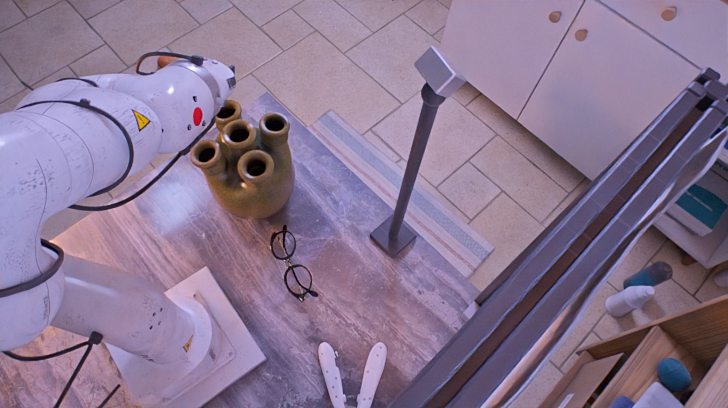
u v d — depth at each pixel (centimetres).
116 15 205.0
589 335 153.4
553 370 148.3
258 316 80.5
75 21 202.8
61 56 194.5
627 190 28.7
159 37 200.5
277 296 82.1
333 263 85.0
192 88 51.7
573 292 25.2
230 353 76.2
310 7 210.7
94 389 74.7
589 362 142.8
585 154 161.8
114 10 206.2
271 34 203.2
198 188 90.4
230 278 83.2
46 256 35.6
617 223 27.0
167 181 90.8
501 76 169.0
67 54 195.0
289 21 206.8
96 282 52.0
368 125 185.0
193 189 90.2
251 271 83.8
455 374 23.9
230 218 88.0
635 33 123.1
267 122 76.7
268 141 76.5
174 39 200.3
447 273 84.9
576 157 165.8
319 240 86.7
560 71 148.5
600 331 154.0
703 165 30.2
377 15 210.1
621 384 105.9
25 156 31.0
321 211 89.2
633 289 144.2
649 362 108.2
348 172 92.9
